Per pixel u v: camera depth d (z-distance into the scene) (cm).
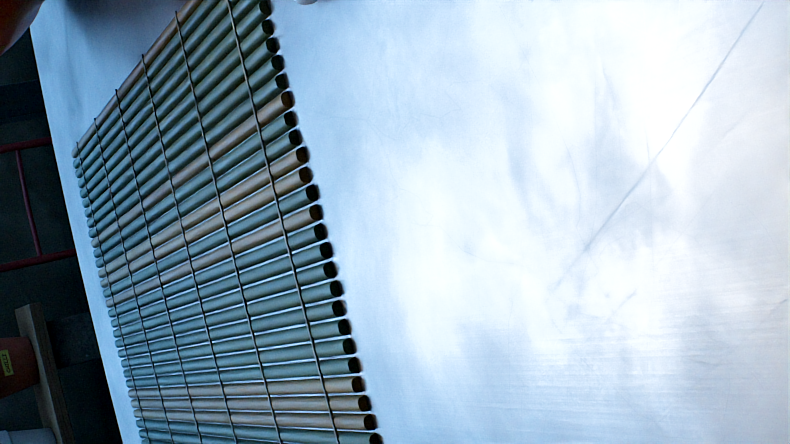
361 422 32.9
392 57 27.3
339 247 32.4
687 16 18.1
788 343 17.5
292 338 36.5
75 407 353.4
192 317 47.7
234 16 35.3
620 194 20.6
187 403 50.5
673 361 20.2
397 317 30.0
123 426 66.8
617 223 20.9
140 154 49.3
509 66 23.0
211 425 48.1
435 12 25.1
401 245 28.9
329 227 32.8
